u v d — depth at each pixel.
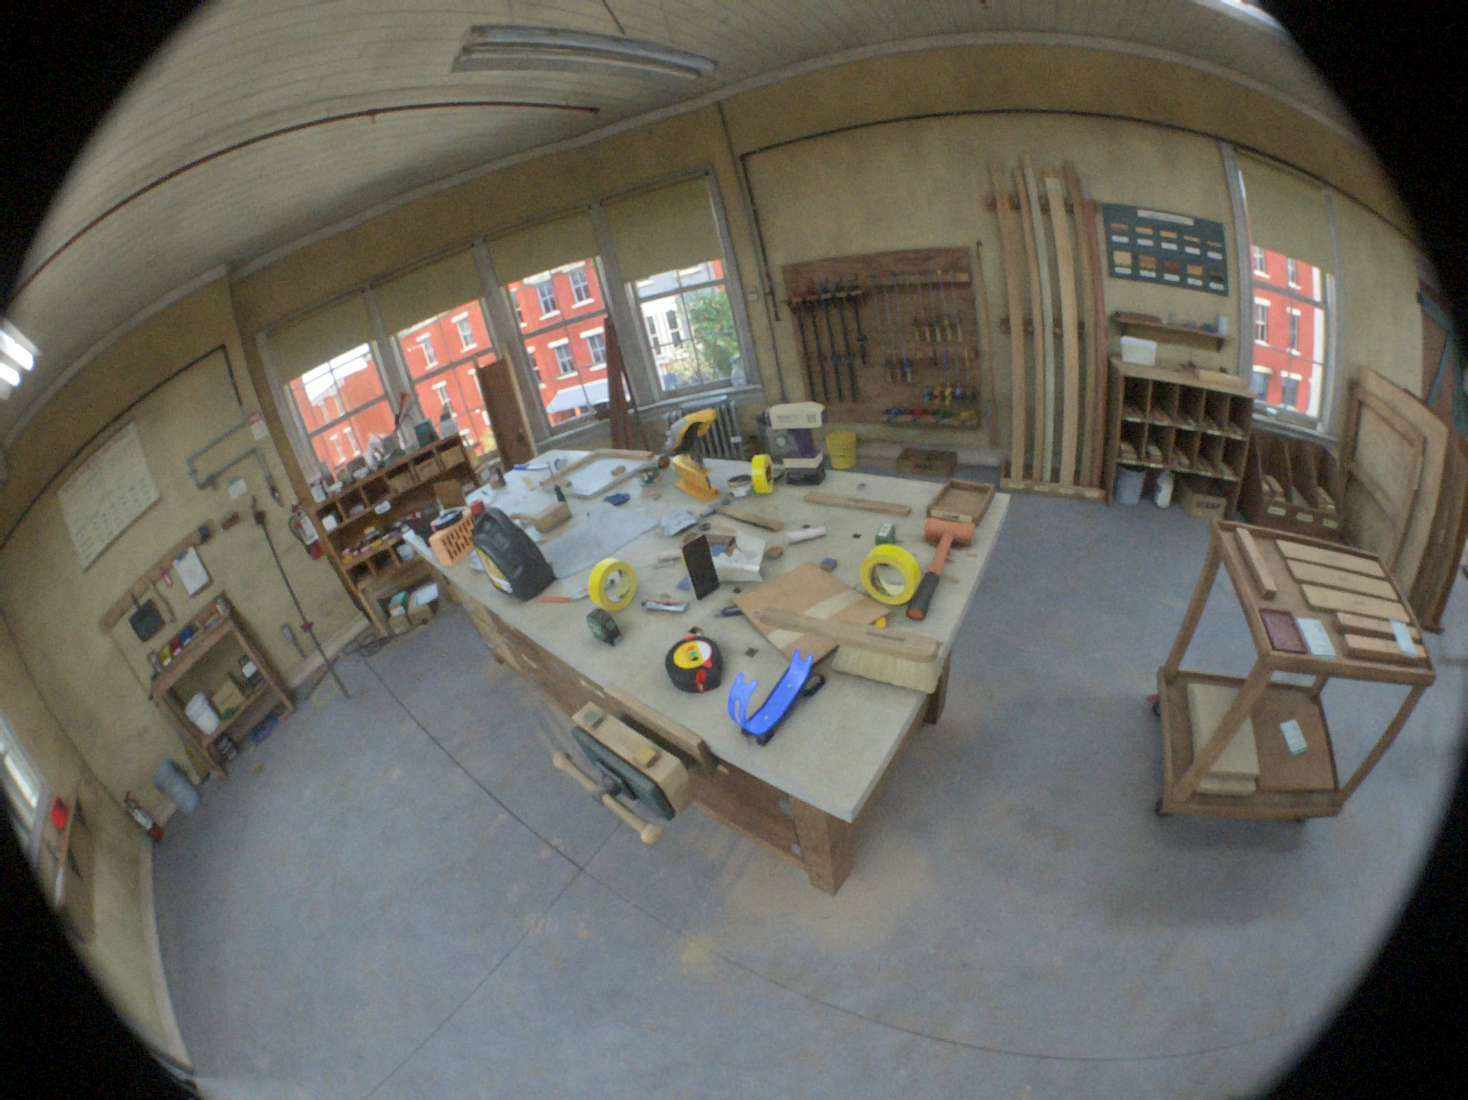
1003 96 1.650
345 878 1.288
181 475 1.694
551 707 2.089
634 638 1.015
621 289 3.549
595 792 0.755
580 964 1.055
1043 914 0.887
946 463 3.136
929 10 1.232
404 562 2.935
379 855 1.412
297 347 2.405
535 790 1.685
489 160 2.613
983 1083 0.522
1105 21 0.709
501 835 1.506
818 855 1.011
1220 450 1.778
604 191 3.094
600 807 1.582
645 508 1.597
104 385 0.903
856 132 2.309
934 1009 0.769
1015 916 0.919
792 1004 0.885
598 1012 0.911
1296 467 1.577
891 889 1.123
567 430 3.974
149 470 1.433
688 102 2.578
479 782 1.747
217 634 1.833
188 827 1.336
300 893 1.171
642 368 3.916
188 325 1.461
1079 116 1.455
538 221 3.026
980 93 1.716
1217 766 0.810
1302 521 1.433
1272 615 0.612
